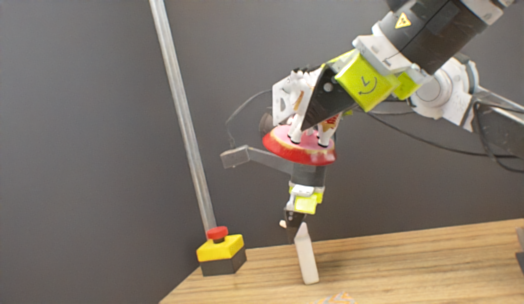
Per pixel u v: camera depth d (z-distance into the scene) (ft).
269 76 3.192
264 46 3.170
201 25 3.283
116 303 2.485
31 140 2.163
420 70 1.119
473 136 2.863
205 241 3.436
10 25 2.168
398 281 2.398
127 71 2.926
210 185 3.457
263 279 2.821
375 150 3.054
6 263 1.939
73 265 2.262
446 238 2.815
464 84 1.954
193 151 3.382
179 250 3.109
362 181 3.112
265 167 3.304
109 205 2.567
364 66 0.965
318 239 3.268
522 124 1.824
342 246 3.074
